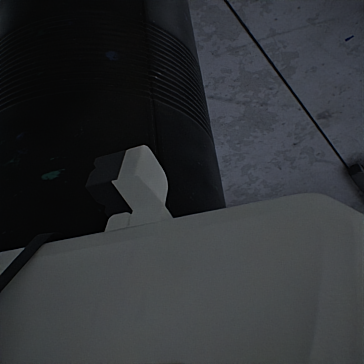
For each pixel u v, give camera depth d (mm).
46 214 175
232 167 1829
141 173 160
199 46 1492
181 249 112
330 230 102
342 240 99
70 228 171
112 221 140
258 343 89
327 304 90
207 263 106
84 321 106
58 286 116
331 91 1617
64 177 184
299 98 1632
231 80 1576
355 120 1701
